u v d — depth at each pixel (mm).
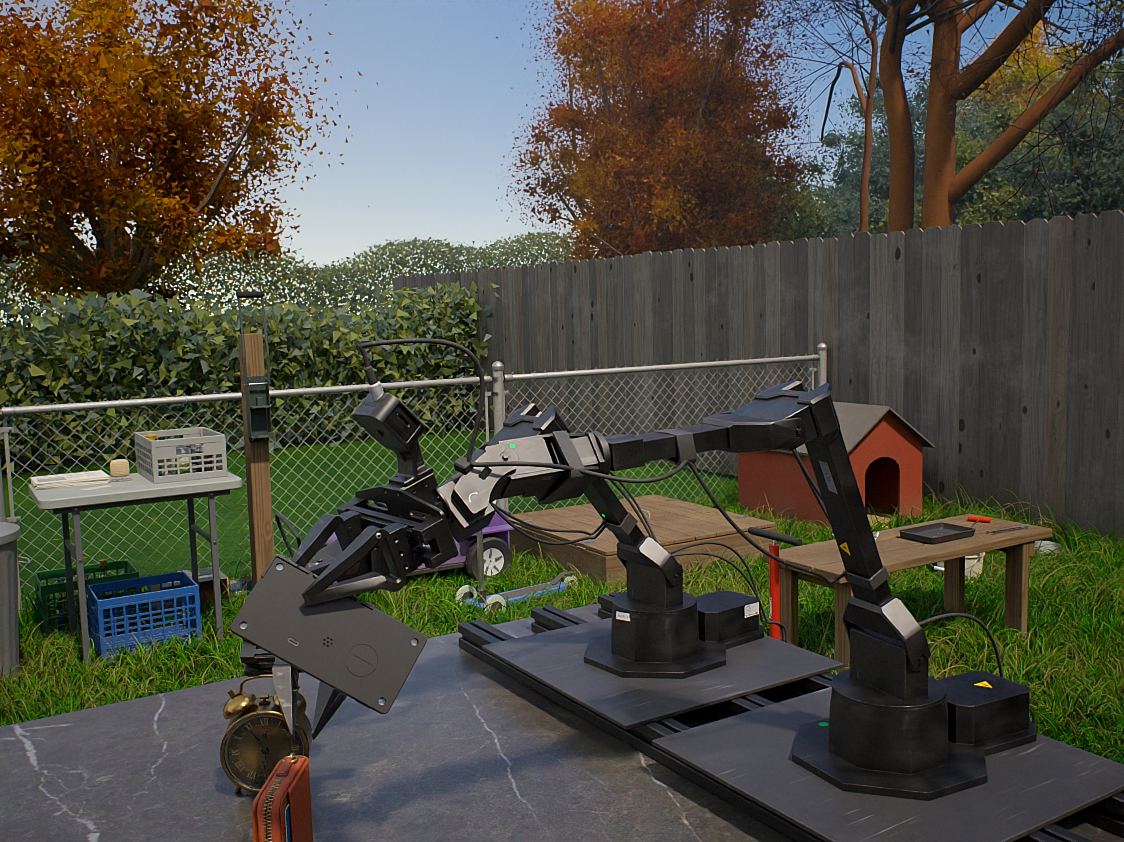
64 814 1205
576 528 5661
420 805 1204
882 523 6258
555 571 5313
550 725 1423
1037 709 3423
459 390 12541
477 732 1406
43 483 4304
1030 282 6028
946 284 6519
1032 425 6087
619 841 1112
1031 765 1160
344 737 1401
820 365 7362
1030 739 1218
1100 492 5764
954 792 1101
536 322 10868
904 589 4887
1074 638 4149
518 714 1464
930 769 1137
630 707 1357
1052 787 1108
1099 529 5785
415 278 13389
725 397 8397
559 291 10430
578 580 5281
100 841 1141
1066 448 5916
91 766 1331
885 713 1129
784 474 6535
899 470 6395
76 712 1514
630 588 1568
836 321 7322
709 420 1071
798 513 6455
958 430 6526
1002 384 6233
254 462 4806
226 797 1236
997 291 6215
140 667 4117
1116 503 5691
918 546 4041
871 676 1184
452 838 1127
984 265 6277
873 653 1179
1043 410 6020
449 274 12536
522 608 4523
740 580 5172
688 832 1127
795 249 7607
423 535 828
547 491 984
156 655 4173
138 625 4377
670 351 8965
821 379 7369
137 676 4073
